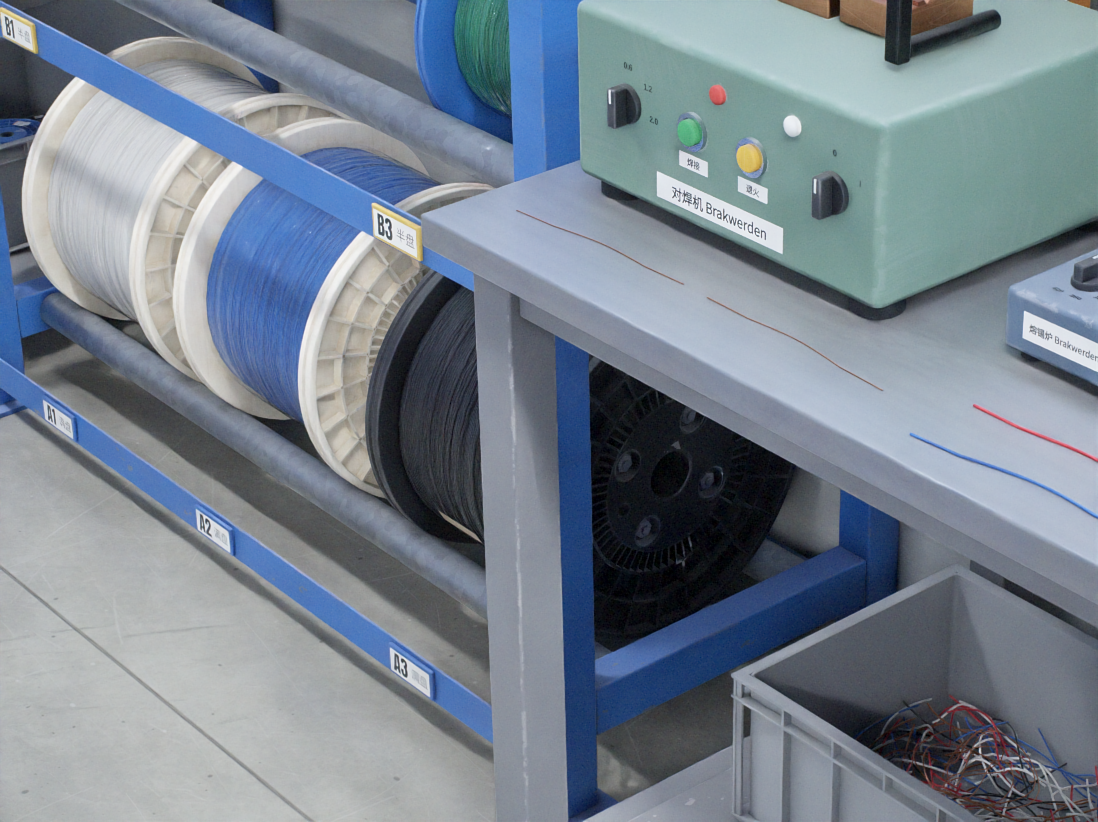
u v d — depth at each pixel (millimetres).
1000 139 2088
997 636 2675
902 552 3135
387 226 2809
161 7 3236
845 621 2622
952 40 2107
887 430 1942
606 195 2311
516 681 2471
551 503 2403
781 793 2547
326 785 3016
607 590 3018
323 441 3220
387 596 3356
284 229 3292
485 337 2328
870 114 2016
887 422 1953
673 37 2168
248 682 3198
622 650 2956
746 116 2119
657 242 2230
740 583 3362
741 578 3372
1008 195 2119
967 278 2156
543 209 2293
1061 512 1837
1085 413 1957
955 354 2043
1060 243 2209
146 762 3063
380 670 3213
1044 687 2644
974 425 1946
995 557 1914
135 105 3177
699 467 3032
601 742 3074
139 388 3855
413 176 3360
